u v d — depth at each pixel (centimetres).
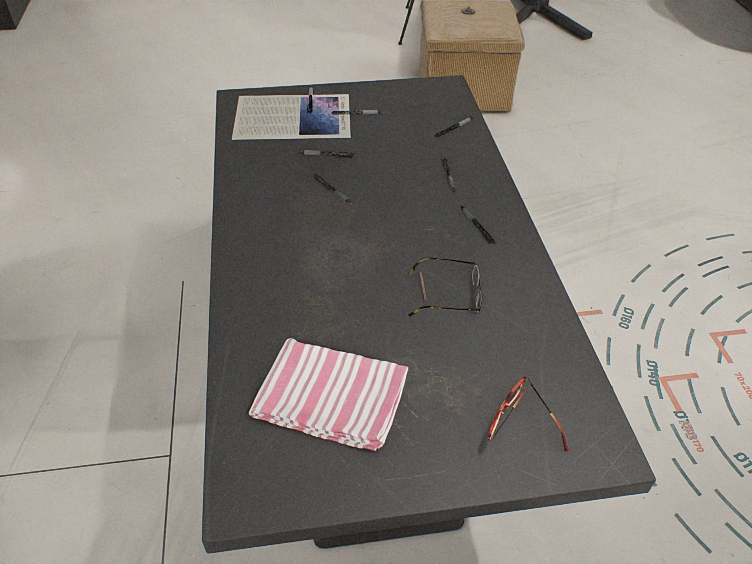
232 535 98.1
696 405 206.4
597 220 267.4
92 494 182.9
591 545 175.2
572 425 112.1
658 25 391.9
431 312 129.3
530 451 108.5
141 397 205.2
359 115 178.0
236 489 103.1
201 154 294.5
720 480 188.9
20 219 262.2
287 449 108.1
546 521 179.6
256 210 149.9
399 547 174.1
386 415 110.1
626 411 204.5
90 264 245.3
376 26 385.1
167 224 261.5
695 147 304.5
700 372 215.3
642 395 208.7
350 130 172.9
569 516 180.7
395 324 127.0
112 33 373.7
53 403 203.2
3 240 253.6
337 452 107.8
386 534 175.1
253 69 347.9
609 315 231.9
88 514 178.9
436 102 183.2
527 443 109.6
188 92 330.9
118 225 260.7
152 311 229.8
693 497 185.1
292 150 166.3
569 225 265.0
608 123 317.3
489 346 123.7
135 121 312.0
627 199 277.1
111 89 331.7
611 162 295.3
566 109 325.5
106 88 332.3
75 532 175.5
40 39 367.3
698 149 303.4
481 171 161.5
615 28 388.3
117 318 227.3
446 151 167.1
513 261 139.7
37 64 348.0
